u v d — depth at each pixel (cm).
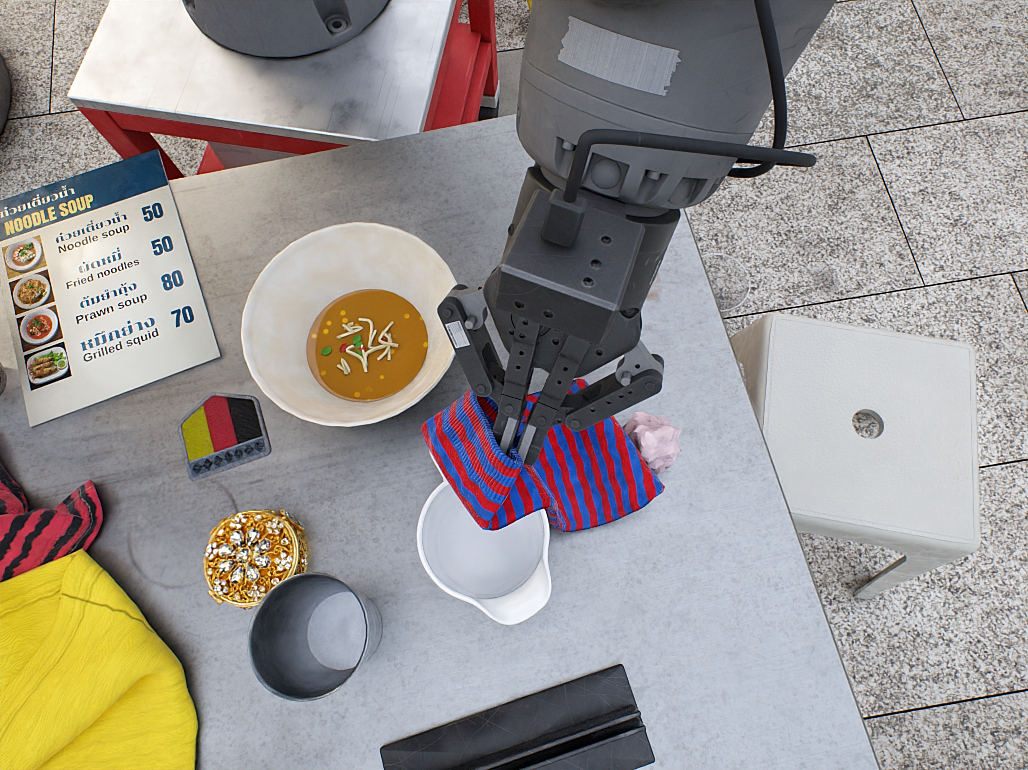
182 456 51.4
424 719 45.6
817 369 76.3
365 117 70.1
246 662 46.8
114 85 71.8
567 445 49.4
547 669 46.4
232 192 58.6
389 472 50.8
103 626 45.6
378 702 45.9
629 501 46.5
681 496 50.0
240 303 55.3
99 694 43.5
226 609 47.9
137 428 52.1
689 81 24.2
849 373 76.1
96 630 45.7
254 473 50.9
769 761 44.6
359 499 50.2
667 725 45.3
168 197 58.2
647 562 48.5
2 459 51.5
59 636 46.4
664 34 23.1
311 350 52.0
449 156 59.5
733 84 24.7
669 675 46.2
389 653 46.9
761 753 44.7
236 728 45.6
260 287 48.7
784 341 77.2
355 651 46.6
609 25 23.7
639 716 44.9
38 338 54.3
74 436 52.0
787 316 78.3
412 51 72.7
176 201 58.4
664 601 47.7
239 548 45.8
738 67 24.2
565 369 35.5
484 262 56.2
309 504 50.2
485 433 39.8
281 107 70.7
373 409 48.3
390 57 72.5
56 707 43.2
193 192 58.7
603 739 41.9
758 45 23.7
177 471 51.1
